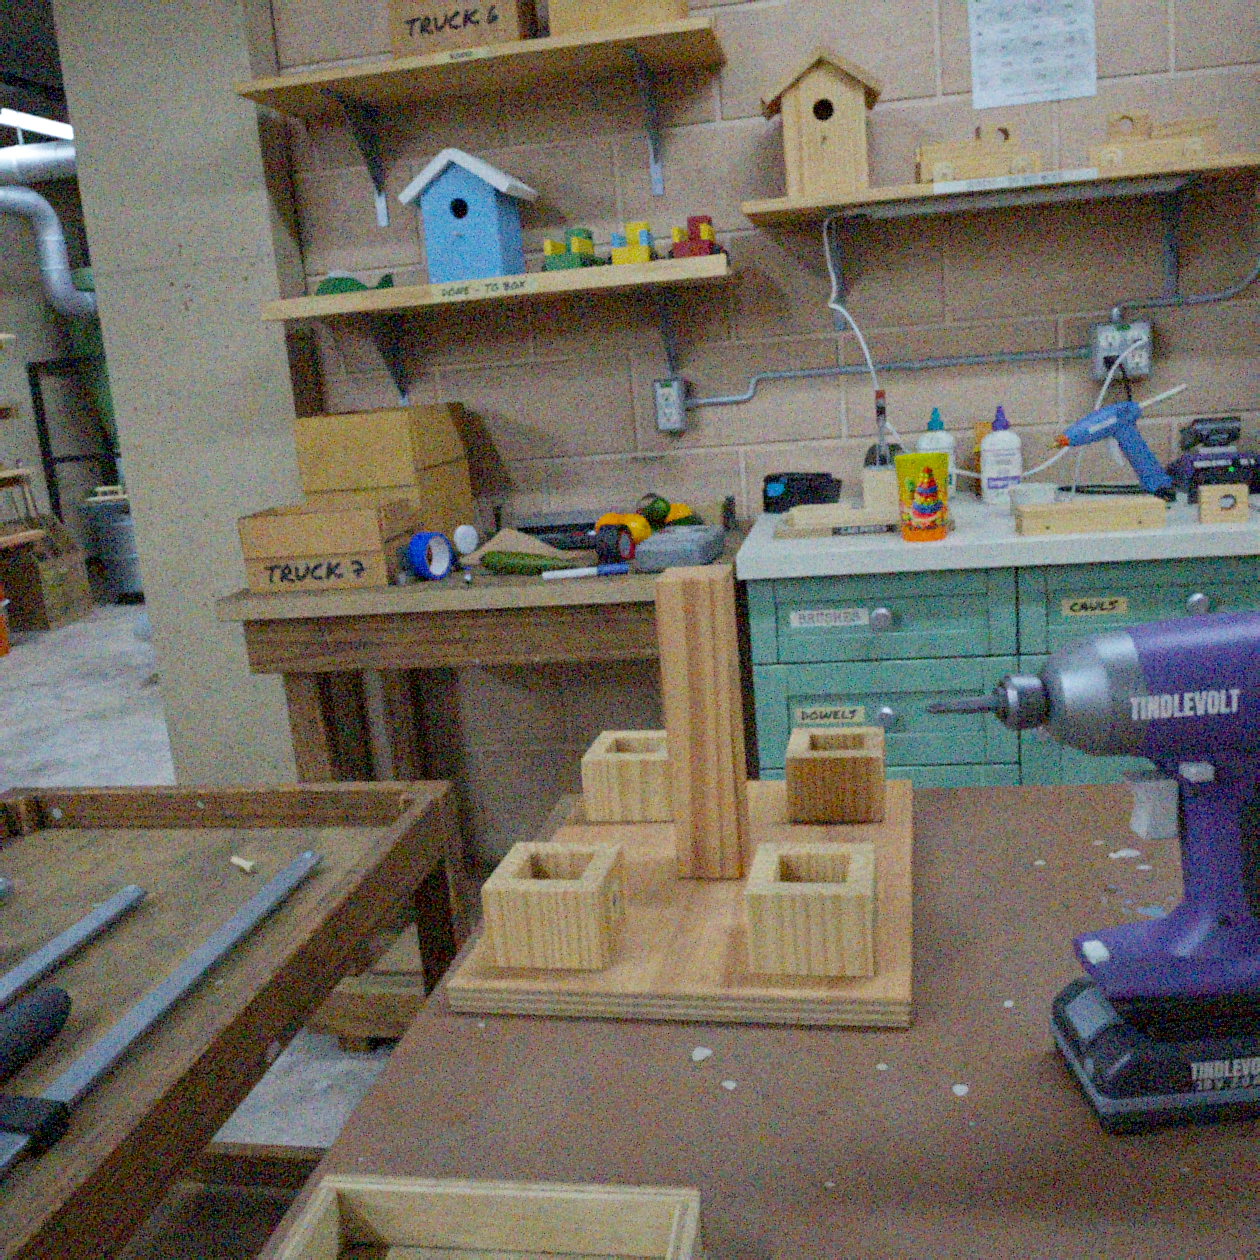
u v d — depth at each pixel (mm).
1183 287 2254
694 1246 467
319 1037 2375
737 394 2442
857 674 1908
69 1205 550
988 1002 675
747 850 839
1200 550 1753
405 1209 509
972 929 760
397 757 2620
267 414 2494
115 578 7539
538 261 2454
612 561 2089
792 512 2007
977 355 2341
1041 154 2248
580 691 2637
